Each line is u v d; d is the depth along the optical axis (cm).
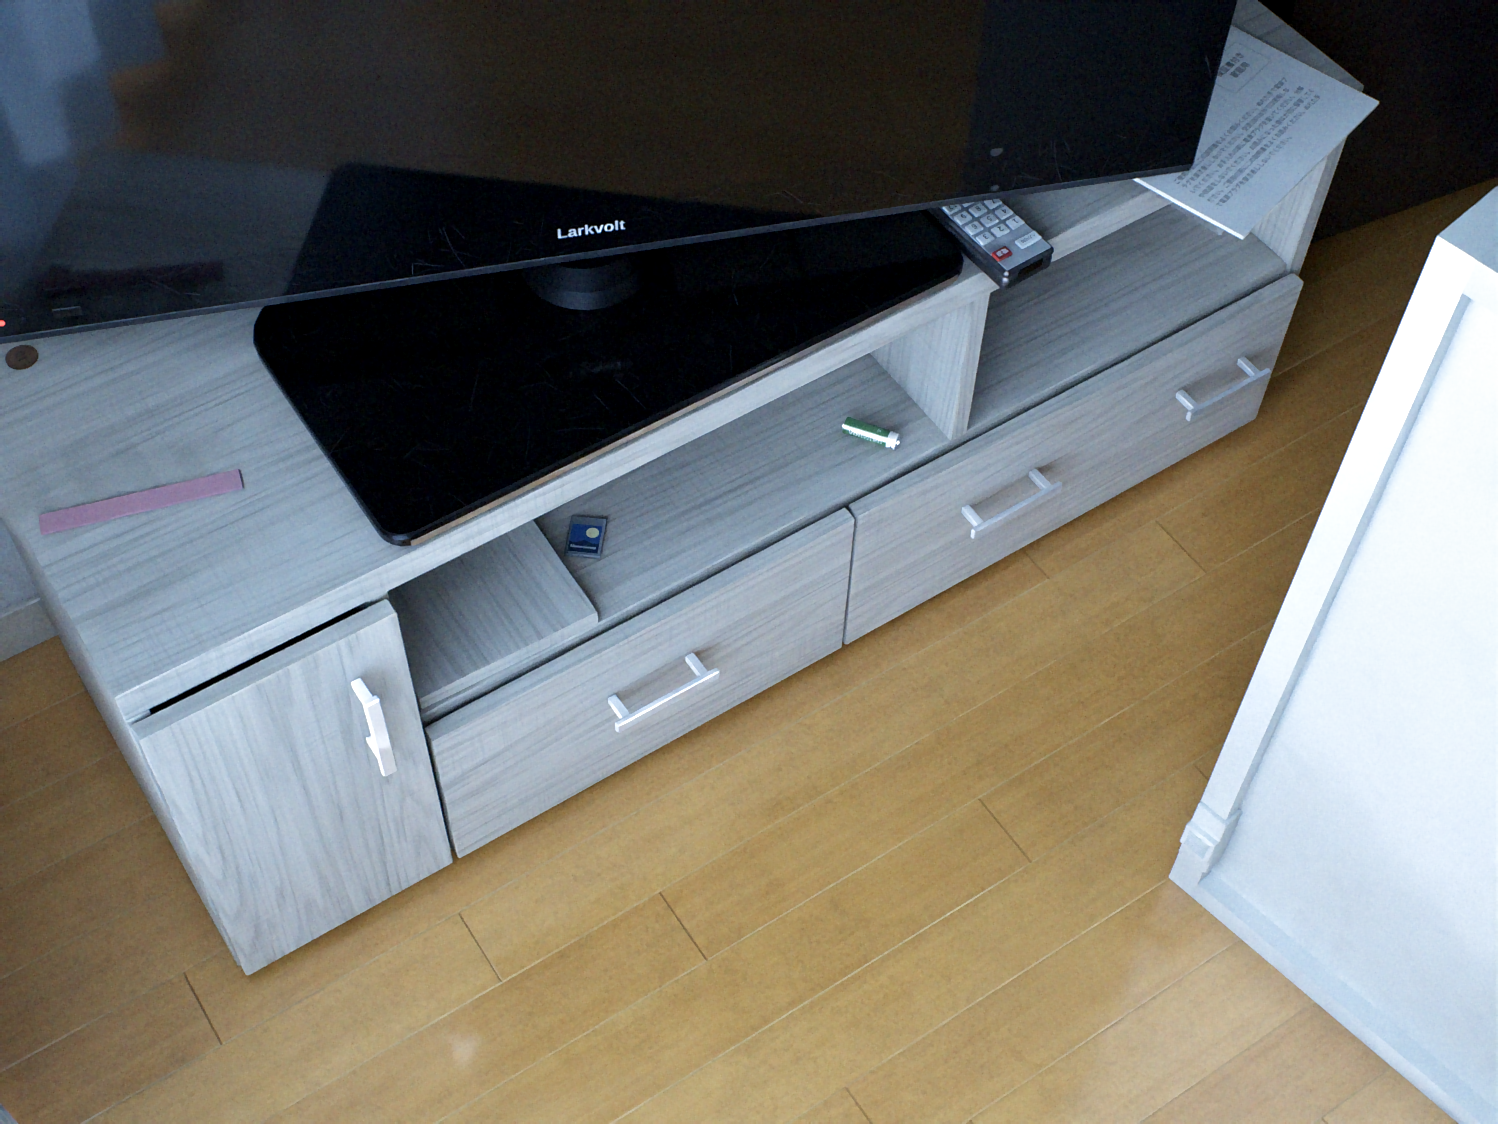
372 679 140.3
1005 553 185.6
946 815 171.3
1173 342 176.2
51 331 137.6
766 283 148.3
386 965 162.4
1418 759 136.1
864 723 176.7
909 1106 156.0
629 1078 157.0
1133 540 189.1
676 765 173.9
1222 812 155.6
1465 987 147.4
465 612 155.3
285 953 161.2
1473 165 209.8
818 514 164.5
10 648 178.7
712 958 163.3
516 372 142.7
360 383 141.9
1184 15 136.6
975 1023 160.1
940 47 134.2
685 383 142.3
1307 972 160.3
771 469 166.2
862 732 176.1
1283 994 161.9
